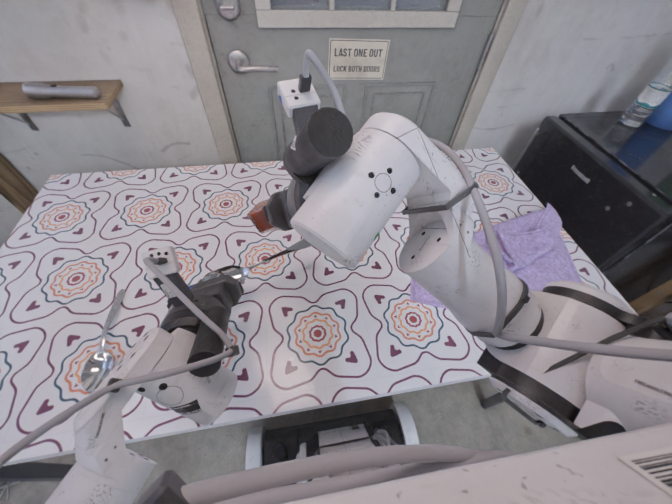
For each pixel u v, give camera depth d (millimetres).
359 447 545
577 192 1024
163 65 885
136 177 878
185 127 1040
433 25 923
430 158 229
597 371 239
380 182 216
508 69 1082
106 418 267
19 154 1012
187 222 775
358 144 227
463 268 246
